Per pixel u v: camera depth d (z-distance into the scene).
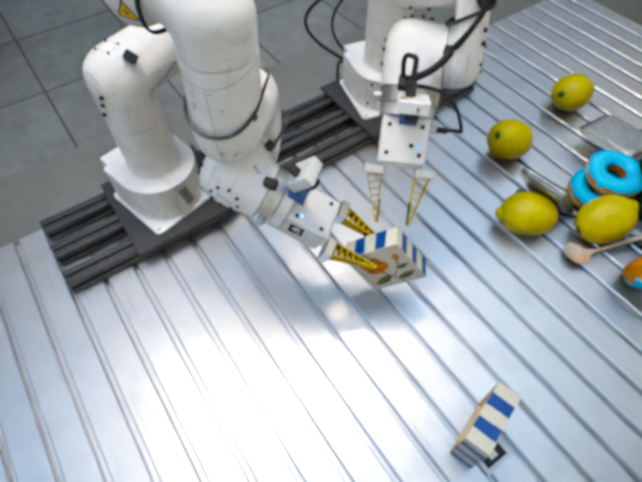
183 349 0.712
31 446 0.624
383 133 0.620
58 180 1.885
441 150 0.949
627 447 0.620
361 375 0.676
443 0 0.554
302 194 0.600
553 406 0.650
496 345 0.701
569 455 0.619
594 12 1.214
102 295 0.752
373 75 0.889
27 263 0.788
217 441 0.627
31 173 1.908
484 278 0.768
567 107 0.957
